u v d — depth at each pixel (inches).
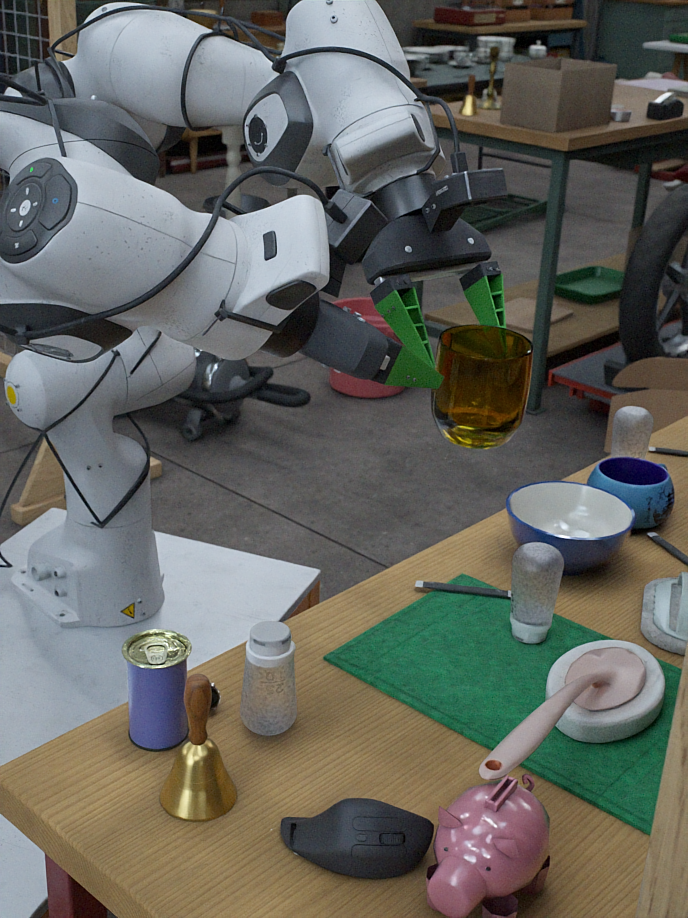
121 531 62.59
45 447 121.45
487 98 157.01
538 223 249.22
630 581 55.12
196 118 49.08
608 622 51.85
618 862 38.75
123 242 29.05
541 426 151.21
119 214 28.95
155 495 129.32
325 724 44.59
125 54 48.36
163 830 39.18
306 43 40.39
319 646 49.23
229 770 42.01
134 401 60.55
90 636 63.10
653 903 22.41
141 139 33.43
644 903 22.56
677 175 201.19
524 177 291.43
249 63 48.42
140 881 37.12
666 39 392.23
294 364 167.54
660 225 134.29
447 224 39.33
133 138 33.20
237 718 44.69
